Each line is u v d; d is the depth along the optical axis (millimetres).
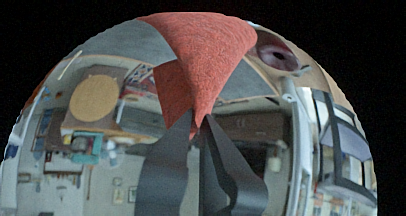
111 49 216
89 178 2907
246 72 323
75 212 2932
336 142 521
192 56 76
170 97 140
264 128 1920
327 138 800
